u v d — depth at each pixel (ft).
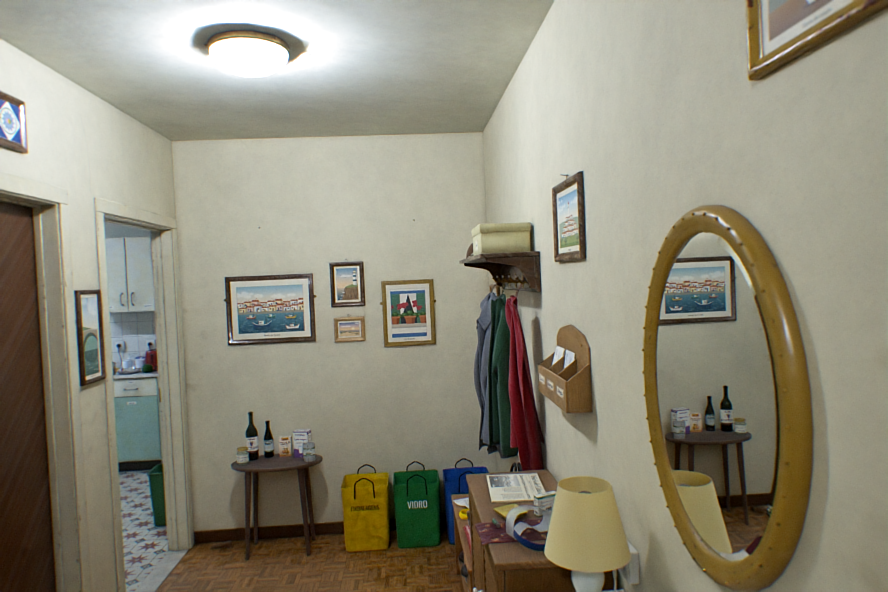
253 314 13.311
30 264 8.470
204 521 13.396
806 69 2.847
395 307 13.498
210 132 12.537
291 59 8.655
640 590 5.252
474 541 7.908
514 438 8.880
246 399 13.382
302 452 12.973
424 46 8.383
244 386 13.371
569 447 7.378
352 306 13.470
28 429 8.261
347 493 12.548
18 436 8.043
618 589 5.822
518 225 8.759
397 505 12.636
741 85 3.385
